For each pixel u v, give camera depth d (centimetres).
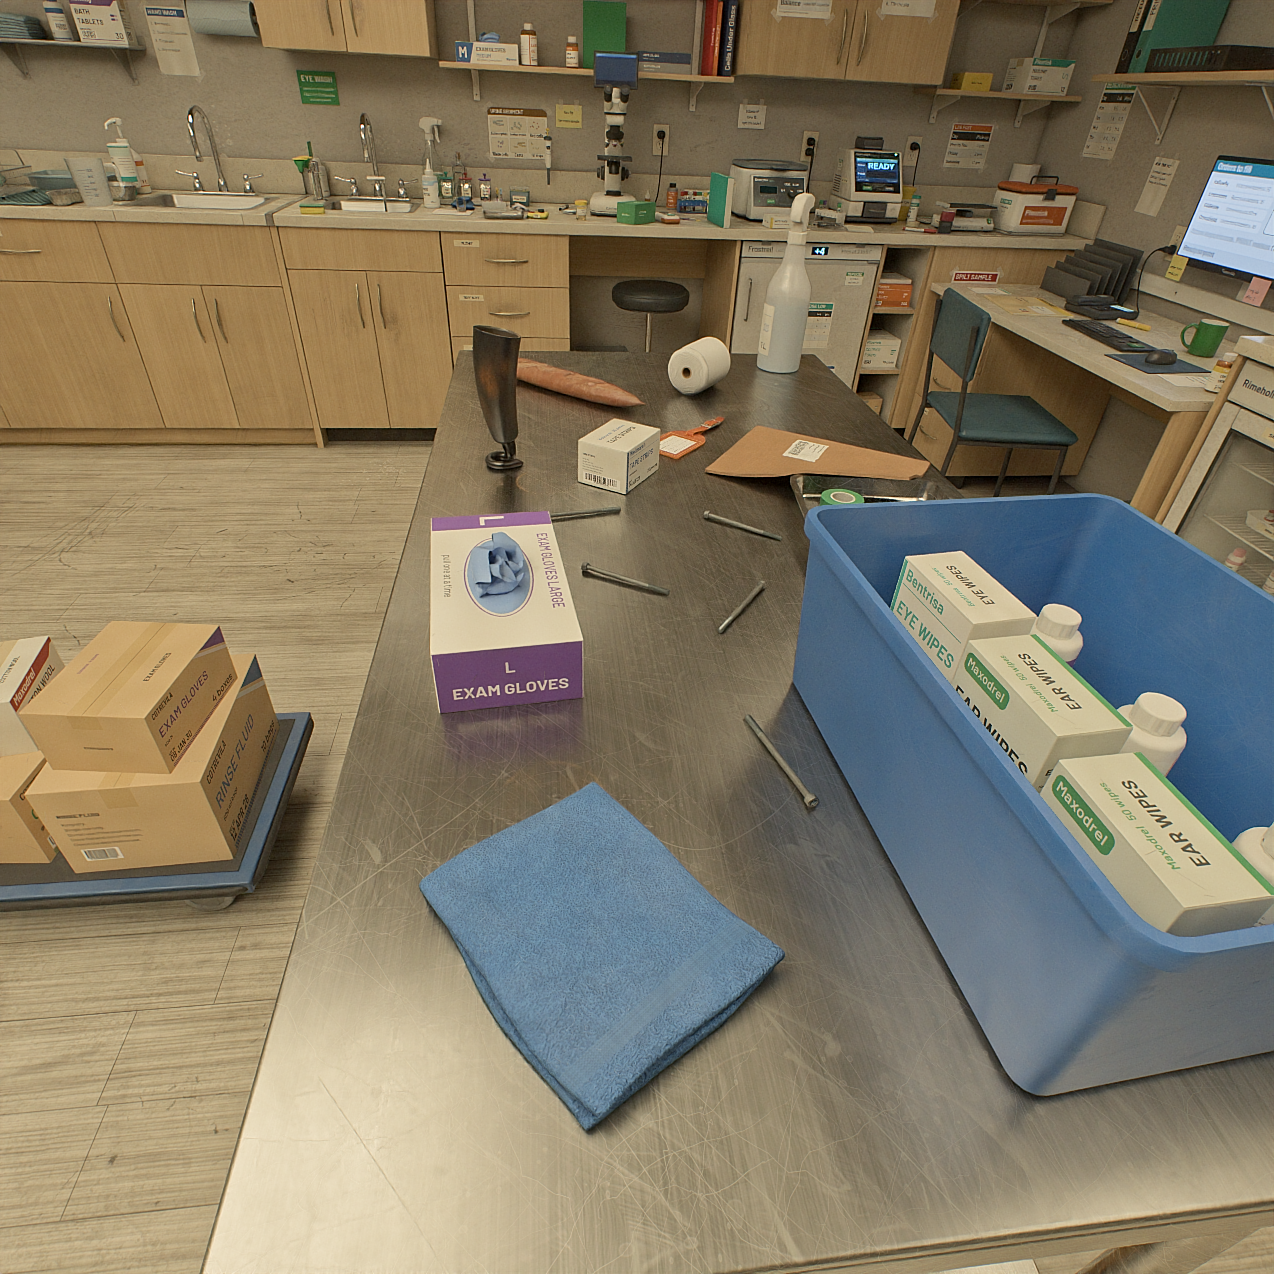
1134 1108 40.7
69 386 305.1
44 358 297.9
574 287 360.9
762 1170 37.6
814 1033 43.2
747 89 321.7
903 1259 36.0
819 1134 39.0
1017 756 48.5
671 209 336.9
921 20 287.7
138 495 287.5
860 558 63.7
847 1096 40.5
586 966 43.6
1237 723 54.2
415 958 45.9
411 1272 33.8
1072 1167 38.3
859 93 327.0
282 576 245.5
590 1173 37.2
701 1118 39.4
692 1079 40.9
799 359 147.4
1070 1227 36.3
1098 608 66.2
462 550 73.3
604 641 73.1
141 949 139.7
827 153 339.2
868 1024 43.8
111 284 285.3
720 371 133.4
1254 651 52.9
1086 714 46.6
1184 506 203.9
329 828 53.5
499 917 46.0
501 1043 42.0
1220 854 38.2
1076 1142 39.2
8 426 311.7
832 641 58.4
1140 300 290.8
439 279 296.7
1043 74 311.6
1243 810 54.0
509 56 291.1
